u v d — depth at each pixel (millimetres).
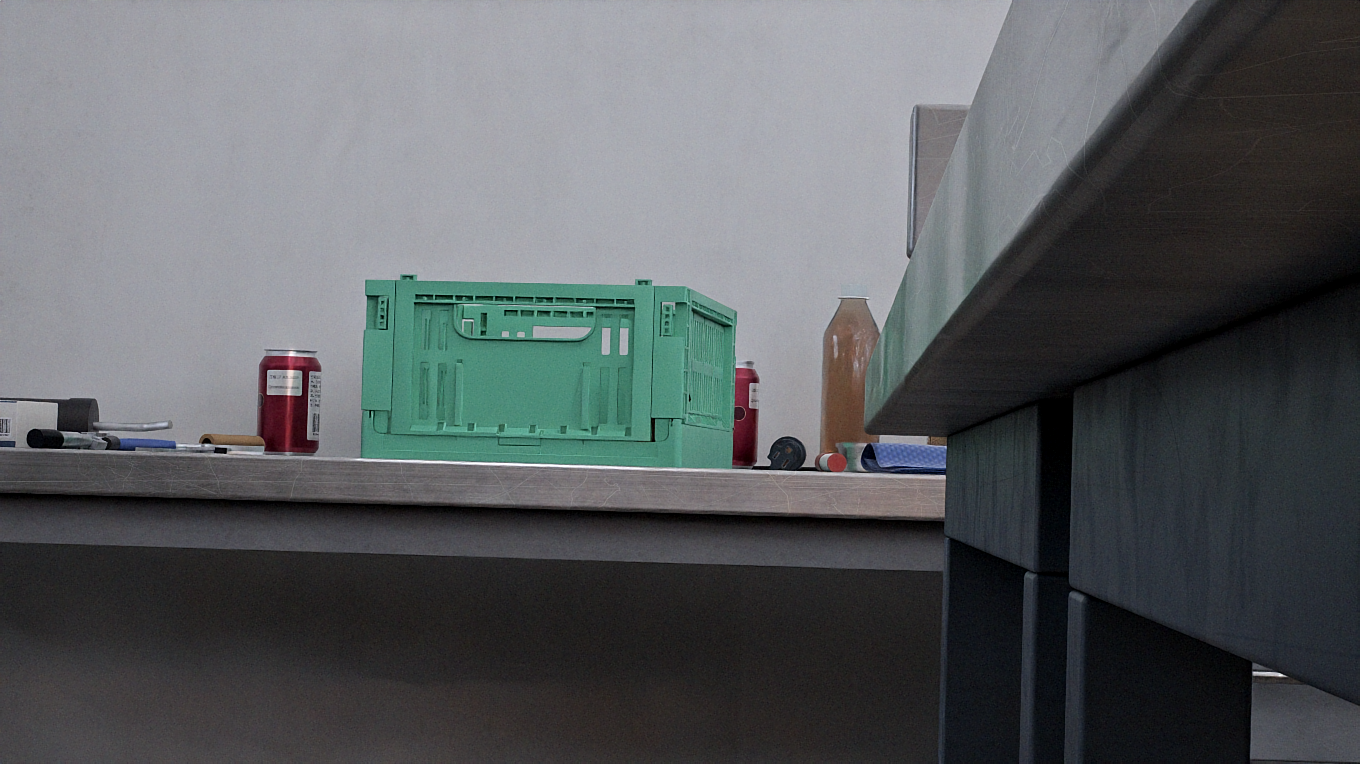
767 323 3383
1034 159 316
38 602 3407
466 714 3382
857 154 3385
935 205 605
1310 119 210
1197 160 238
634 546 2668
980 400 897
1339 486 358
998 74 389
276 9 3419
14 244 3422
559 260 3395
